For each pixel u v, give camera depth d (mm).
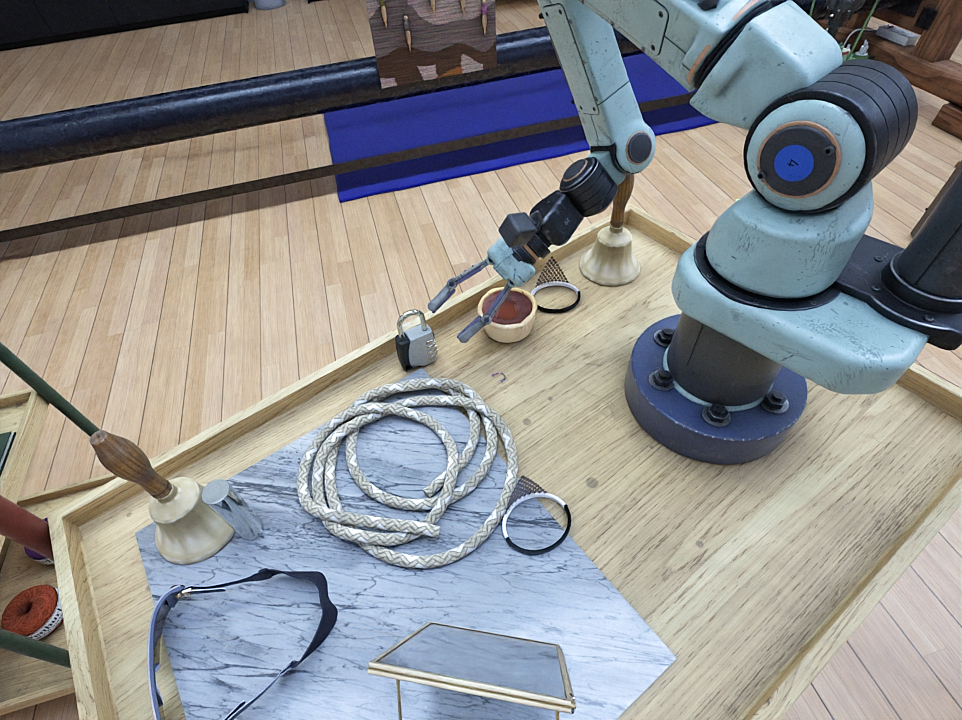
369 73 2091
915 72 2565
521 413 563
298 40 3978
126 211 2258
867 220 355
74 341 1937
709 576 441
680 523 473
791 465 502
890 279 379
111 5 4234
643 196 2307
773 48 313
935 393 529
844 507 472
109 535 502
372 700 397
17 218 2541
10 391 1794
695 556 453
